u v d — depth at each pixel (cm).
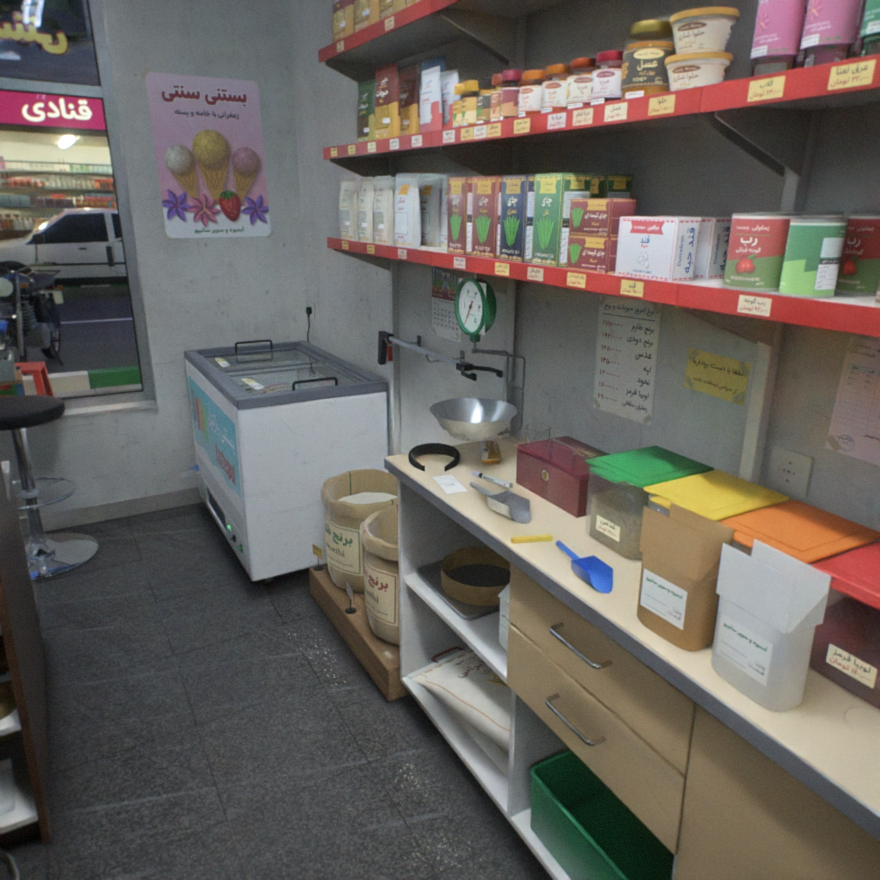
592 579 139.5
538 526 162.4
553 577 140.6
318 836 184.4
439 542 221.8
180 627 272.2
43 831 181.4
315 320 373.3
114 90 318.0
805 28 100.8
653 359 168.6
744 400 148.4
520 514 167.4
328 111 316.9
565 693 146.5
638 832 175.2
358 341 326.3
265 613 281.3
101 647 260.4
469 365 222.0
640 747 128.4
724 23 115.2
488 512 169.4
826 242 102.9
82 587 299.9
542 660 152.2
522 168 199.1
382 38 210.9
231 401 274.1
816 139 125.8
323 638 265.5
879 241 105.6
